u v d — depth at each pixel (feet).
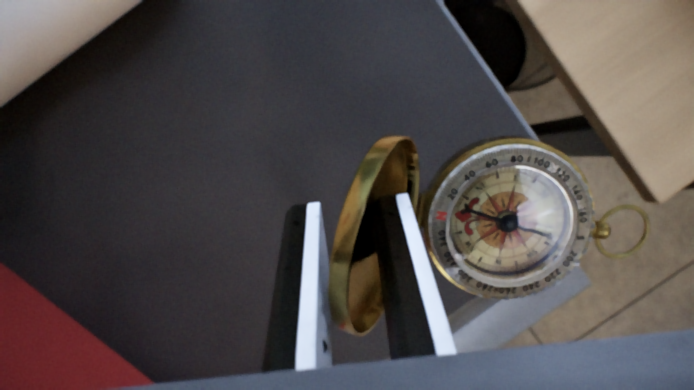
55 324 1.082
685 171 1.389
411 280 0.302
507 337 1.188
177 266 1.129
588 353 0.201
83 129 1.115
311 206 0.396
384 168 0.399
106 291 1.135
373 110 1.101
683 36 1.368
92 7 0.975
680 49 1.370
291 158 1.110
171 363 1.142
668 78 1.375
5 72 0.985
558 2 1.368
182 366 1.142
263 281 1.127
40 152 1.119
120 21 1.099
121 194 1.122
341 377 0.200
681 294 3.876
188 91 1.106
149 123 1.111
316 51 1.096
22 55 0.977
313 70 1.098
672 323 3.891
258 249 1.123
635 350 0.200
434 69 1.093
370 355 1.133
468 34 3.778
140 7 1.097
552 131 2.069
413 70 1.094
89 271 1.133
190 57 1.101
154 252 1.128
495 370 0.197
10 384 0.880
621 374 0.192
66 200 1.125
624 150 1.389
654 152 1.387
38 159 1.120
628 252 0.488
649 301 3.884
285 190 1.115
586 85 1.380
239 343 1.137
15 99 1.113
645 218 0.479
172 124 1.111
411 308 0.279
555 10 1.370
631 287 3.880
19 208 1.128
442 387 0.193
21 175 1.123
